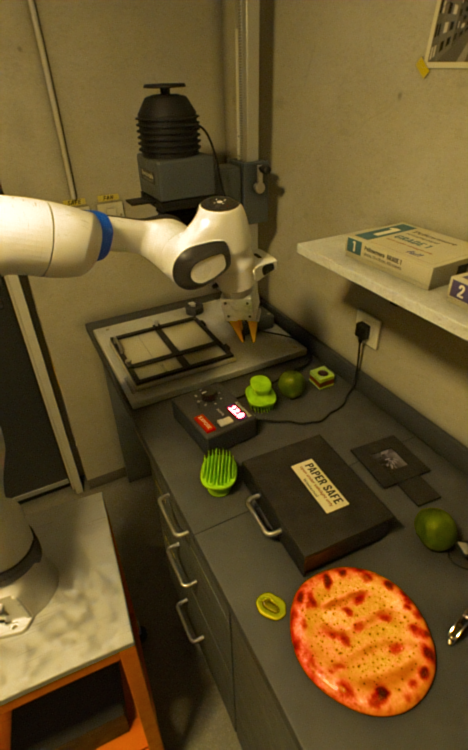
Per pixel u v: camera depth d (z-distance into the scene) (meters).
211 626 1.110
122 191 1.491
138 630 1.444
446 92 0.803
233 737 1.285
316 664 0.665
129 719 1.146
